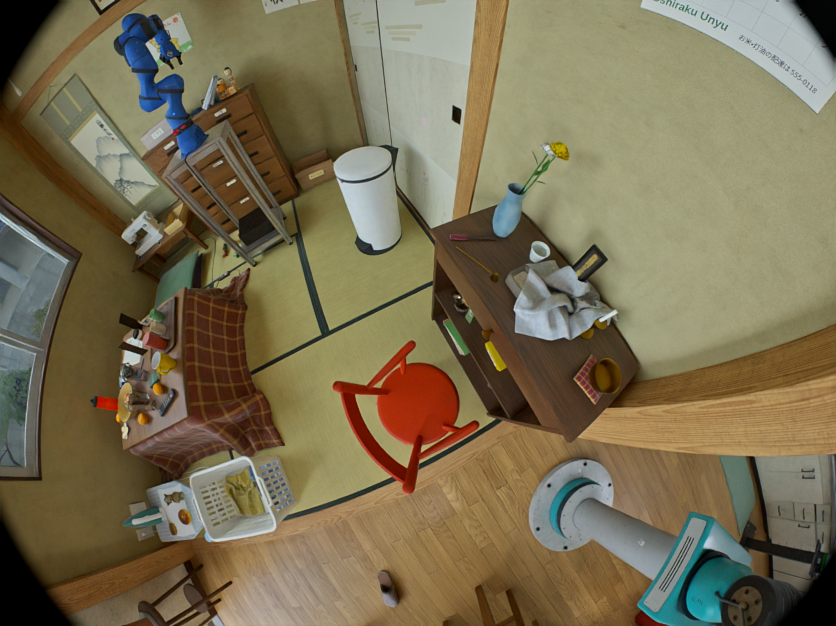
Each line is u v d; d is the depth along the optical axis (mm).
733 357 197
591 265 419
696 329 270
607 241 418
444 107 689
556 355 448
